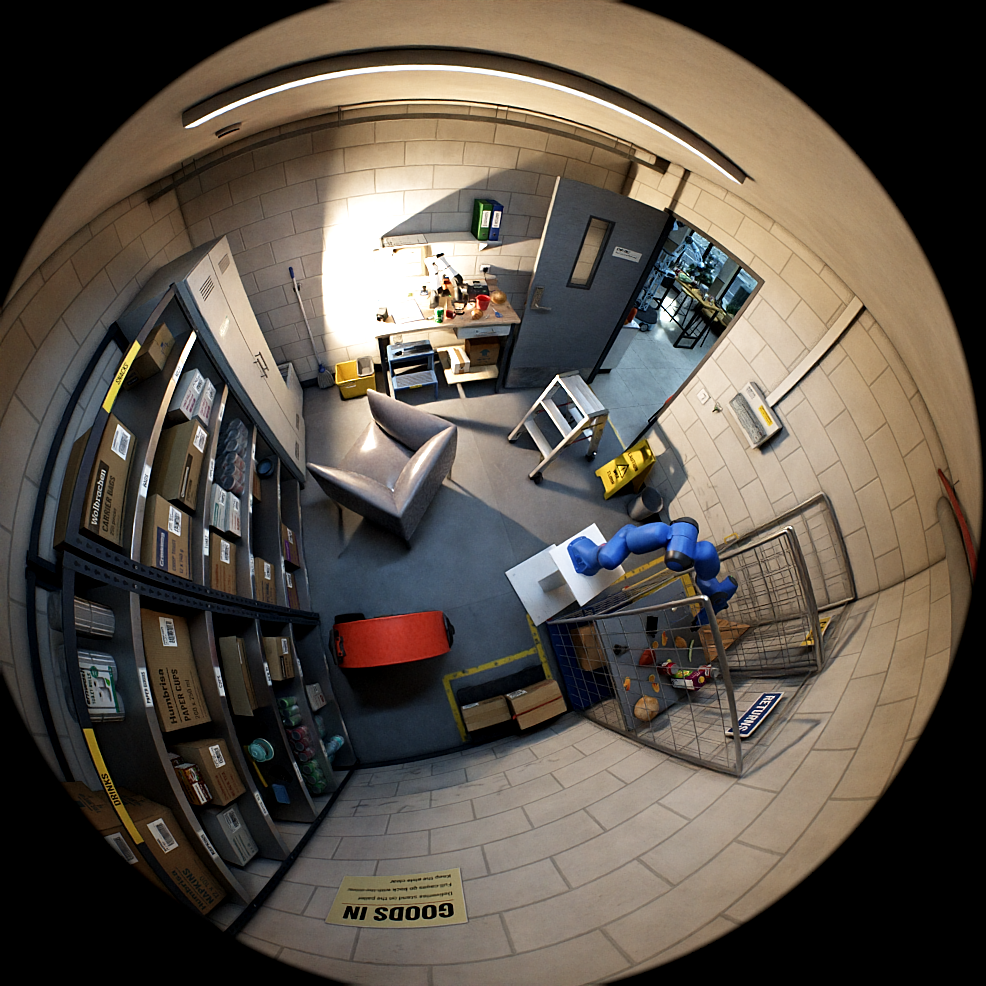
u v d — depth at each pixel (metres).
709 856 0.199
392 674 1.873
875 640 0.369
